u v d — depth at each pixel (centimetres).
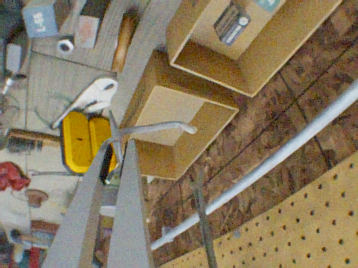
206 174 58.6
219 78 41.7
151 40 45.2
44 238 114.0
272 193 39.8
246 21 37.2
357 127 28.5
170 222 69.4
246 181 42.3
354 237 23.5
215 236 50.5
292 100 39.8
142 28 42.9
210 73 41.1
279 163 39.9
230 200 48.9
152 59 45.4
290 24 38.5
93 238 13.7
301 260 29.0
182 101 58.6
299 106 38.3
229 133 54.0
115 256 11.6
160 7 40.0
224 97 47.2
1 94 47.4
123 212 13.5
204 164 60.3
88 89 50.2
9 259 124.3
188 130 19.7
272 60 41.2
